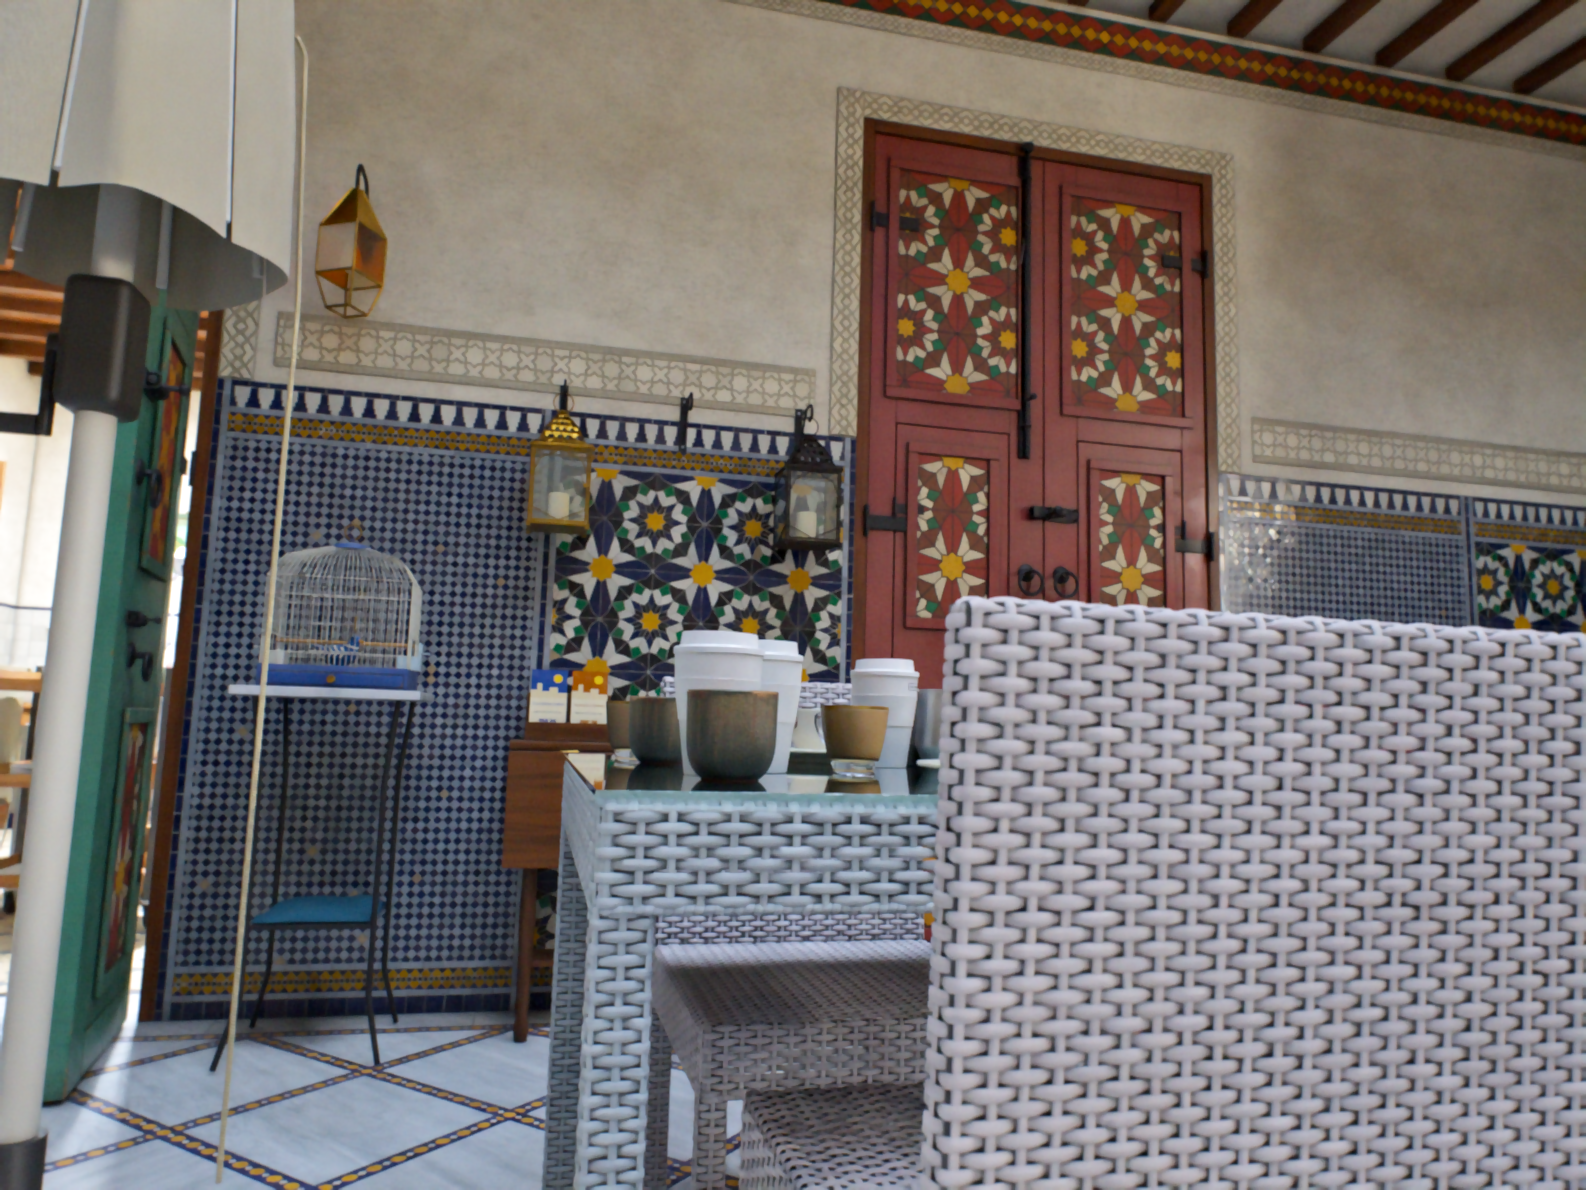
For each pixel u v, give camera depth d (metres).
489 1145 2.012
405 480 3.028
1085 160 3.673
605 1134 0.749
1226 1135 0.621
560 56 3.281
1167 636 0.618
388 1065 2.450
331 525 2.968
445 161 3.161
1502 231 4.074
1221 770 0.623
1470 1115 0.660
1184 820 0.620
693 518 3.210
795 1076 1.286
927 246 3.504
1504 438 3.963
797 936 1.800
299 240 1.238
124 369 1.074
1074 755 0.600
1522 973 0.712
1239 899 0.625
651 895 0.775
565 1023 1.457
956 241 3.530
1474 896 0.664
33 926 1.008
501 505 3.082
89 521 1.061
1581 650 0.689
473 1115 2.159
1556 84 4.182
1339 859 0.640
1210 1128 0.614
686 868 0.783
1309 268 3.845
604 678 3.006
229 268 1.263
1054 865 0.632
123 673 2.365
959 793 0.585
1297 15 3.829
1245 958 0.623
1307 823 0.640
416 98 3.162
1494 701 0.672
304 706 2.899
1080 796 0.603
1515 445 3.972
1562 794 0.688
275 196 1.128
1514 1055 0.673
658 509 3.188
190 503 2.890
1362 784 0.647
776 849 0.801
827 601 3.278
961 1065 0.580
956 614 0.596
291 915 2.479
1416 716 0.659
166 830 2.787
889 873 0.820
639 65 3.337
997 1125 0.583
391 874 2.768
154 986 2.740
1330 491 3.753
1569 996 0.685
